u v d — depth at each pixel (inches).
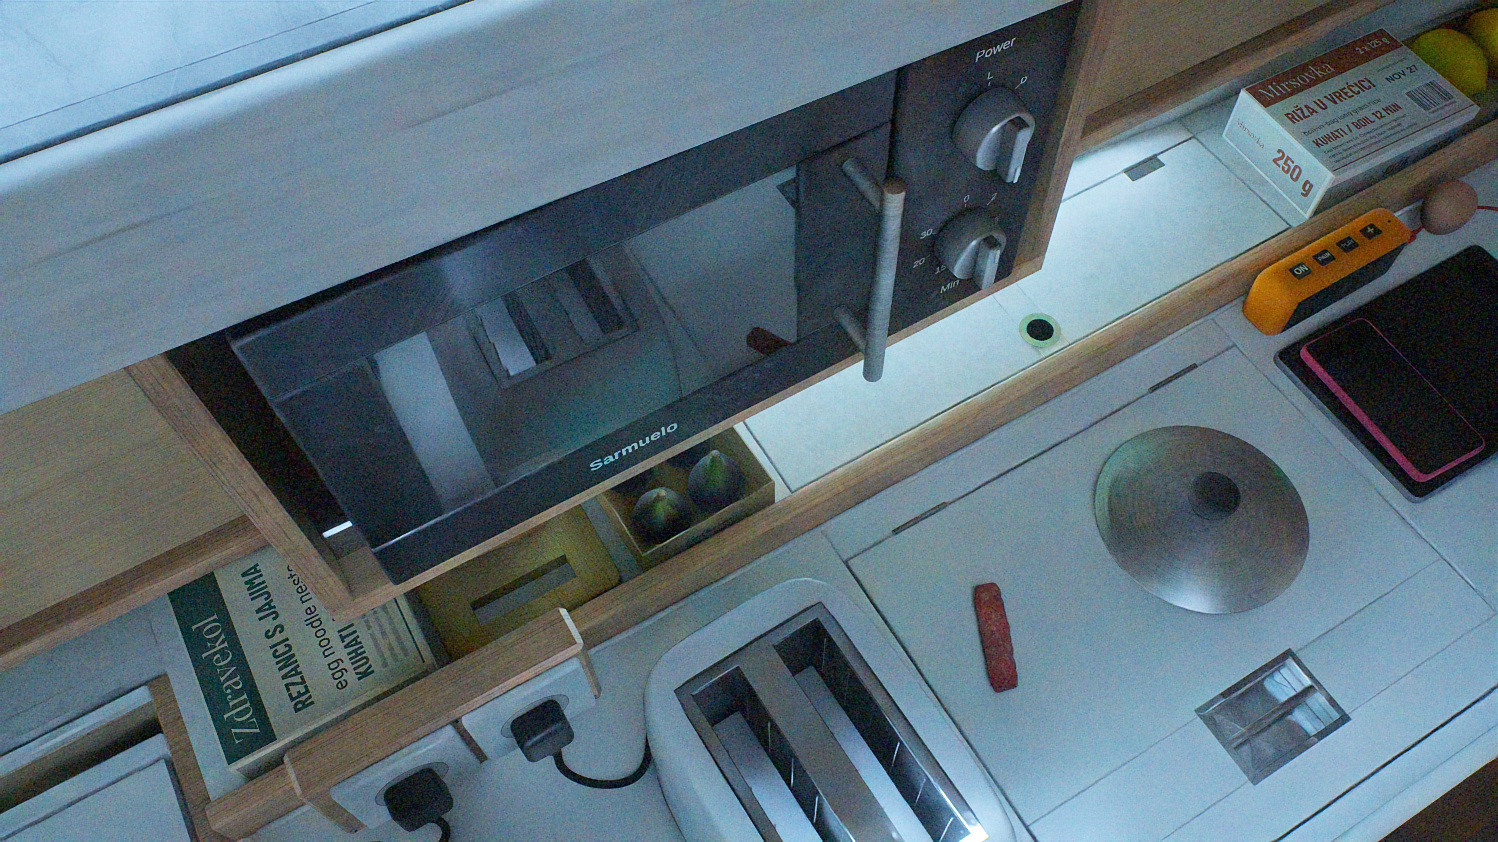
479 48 7.95
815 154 23.23
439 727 30.56
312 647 33.83
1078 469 38.63
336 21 7.46
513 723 31.44
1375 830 31.99
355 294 19.57
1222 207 43.98
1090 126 35.52
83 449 24.52
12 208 7.31
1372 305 41.42
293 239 9.52
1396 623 35.74
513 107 9.24
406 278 19.89
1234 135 45.12
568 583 35.95
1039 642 35.61
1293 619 35.86
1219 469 37.69
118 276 8.91
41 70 7.14
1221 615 35.96
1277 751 34.90
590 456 27.21
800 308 27.13
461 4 7.65
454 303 20.96
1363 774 33.45
